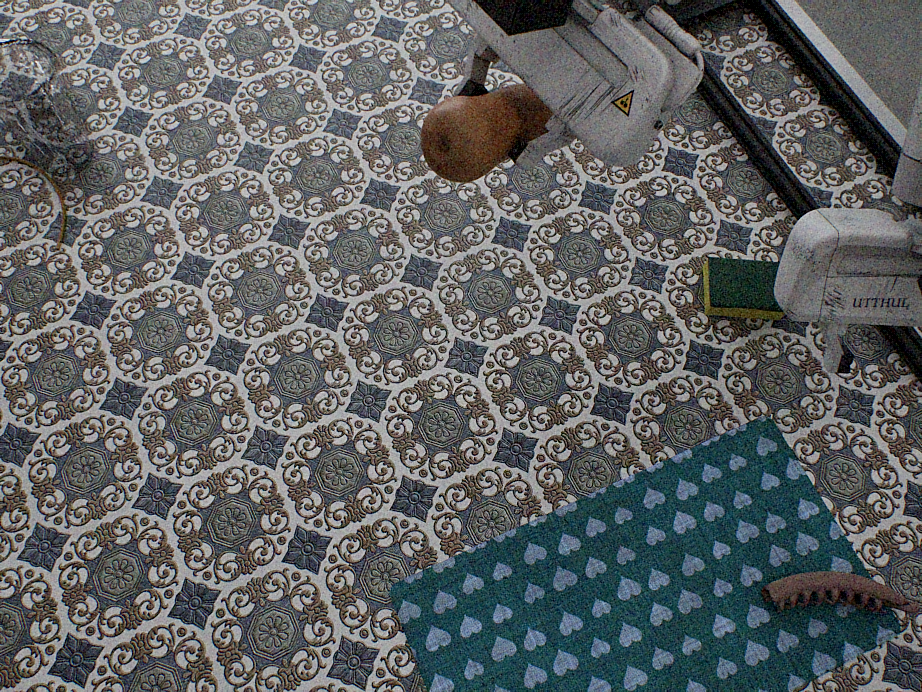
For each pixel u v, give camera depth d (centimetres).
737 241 89.5
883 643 73.0
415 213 90.5
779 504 77.7
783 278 59.5
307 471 78.7
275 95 96.9
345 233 89.4
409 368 83.1
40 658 71.8
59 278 86.9
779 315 84.6
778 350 84.3
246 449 79.6
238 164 92.9
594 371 83.2
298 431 80.3
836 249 55.6
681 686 71.2
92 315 85.2
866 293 57.5
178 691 70.9
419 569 75.2
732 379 83.0
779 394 82.4
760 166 92.6
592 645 72.5
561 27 54.7
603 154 52.8
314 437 80.1
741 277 85.0
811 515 77.3
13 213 90.0
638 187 92.2
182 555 75.5
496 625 73.1
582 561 75.4
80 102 96.2
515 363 83.5
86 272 87.2
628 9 102.9
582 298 86.5
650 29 52.1
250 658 72.0
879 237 54.6
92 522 76.6
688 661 72.1
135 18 101.5
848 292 57.6
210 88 97.2
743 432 80.5
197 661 71.8
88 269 87.3
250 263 87.8
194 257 88.0
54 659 71.8
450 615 73.4
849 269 57.1
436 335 84.6
